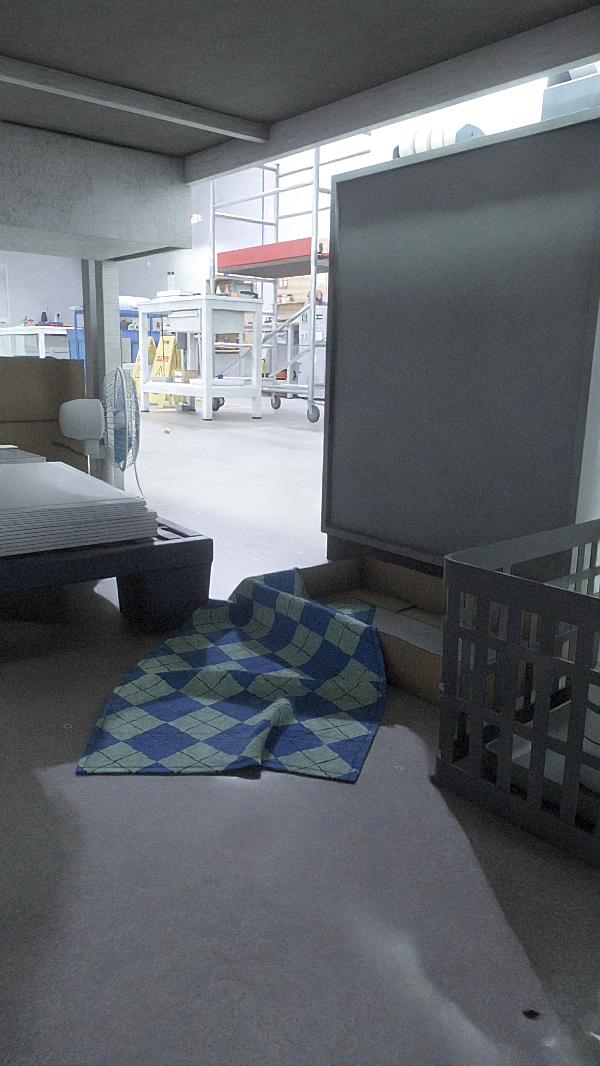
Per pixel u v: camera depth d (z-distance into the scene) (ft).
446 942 1.850
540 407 3.929
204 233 34.588
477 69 3.684
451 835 2.272
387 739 2.844
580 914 1.955
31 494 3.892
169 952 1.799
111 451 6.393
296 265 18.114
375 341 4.788
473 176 4.067
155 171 5.663
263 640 3.790
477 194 4.062
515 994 1.701
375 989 1.706
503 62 3.570
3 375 7.113
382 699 3.109
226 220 33.140
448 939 1.860
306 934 1.866
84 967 1.748
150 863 2.115
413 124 6.447
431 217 4.321
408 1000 1.678
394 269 4.588
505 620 2.725
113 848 2.176
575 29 3.280
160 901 1.968
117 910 1.932
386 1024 1.616
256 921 1.905
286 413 20.475
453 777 2.485
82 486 4.167
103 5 3.310
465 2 3.207
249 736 2.755
